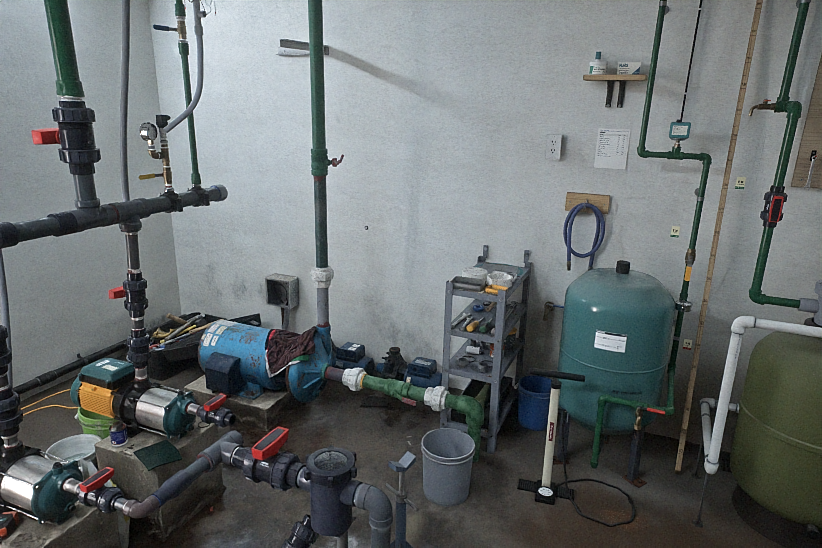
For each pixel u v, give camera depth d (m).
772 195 2.162
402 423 3.059
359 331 3.600
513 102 2.867
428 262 3.283
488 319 2.865
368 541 2.260
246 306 3.922
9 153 2.978
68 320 3.395
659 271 2.797
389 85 3.104
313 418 3.088
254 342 3.021
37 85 3.060
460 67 2.928
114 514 2.007
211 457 1.932
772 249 2.587
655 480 2.662
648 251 2.794
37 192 3.131
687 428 2.939
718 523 2.412
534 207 2.959
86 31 3.263
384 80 3.108
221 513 2.394
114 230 3.589
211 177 3.755
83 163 1.940
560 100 2.777
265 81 3.407
